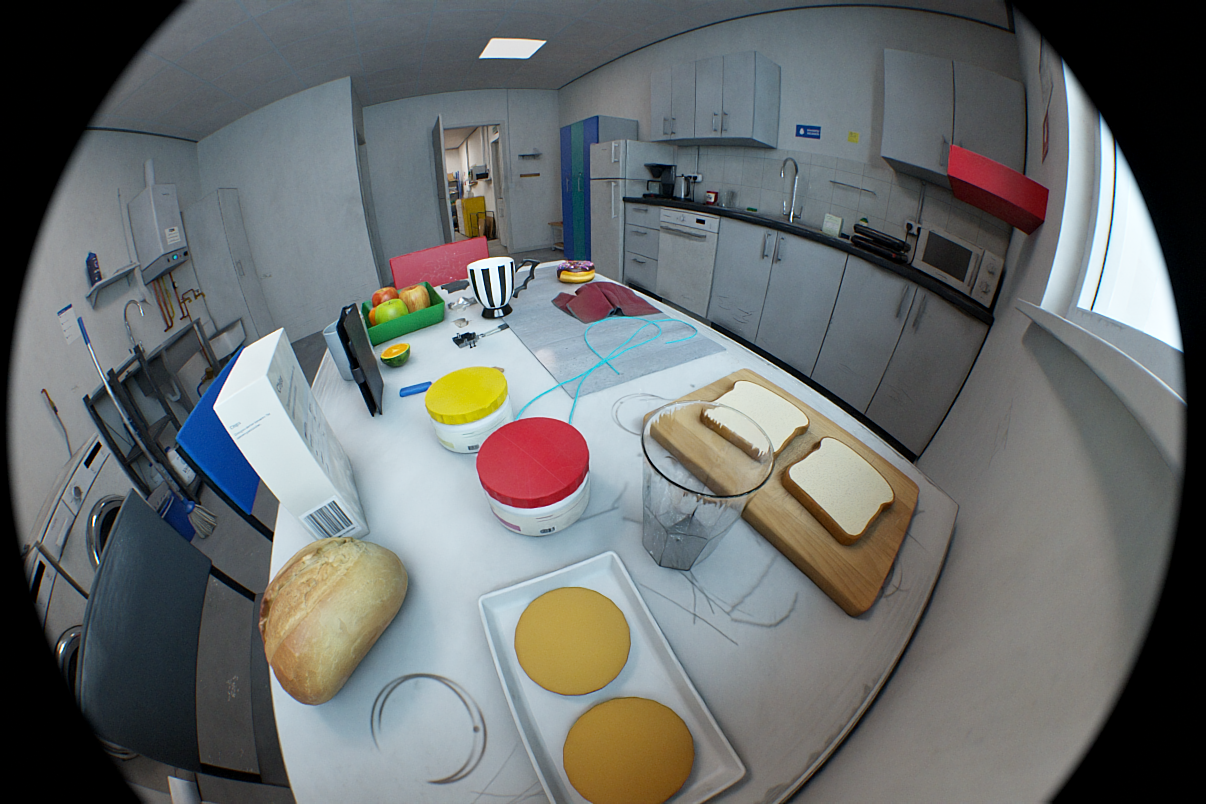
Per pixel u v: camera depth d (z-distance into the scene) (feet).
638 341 1.771
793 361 5.784
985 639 0.269
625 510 0.959
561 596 0.703
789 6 2.378
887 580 0.687
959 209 2.610
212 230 3.988
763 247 5.377
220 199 3.679
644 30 5.069
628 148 7.291
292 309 8.152
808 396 1.410
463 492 1.003
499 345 1.781
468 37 4.716
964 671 0.265
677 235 7.155
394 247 12.318
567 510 0.853
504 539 0.879
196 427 1.029
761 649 0.618
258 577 2.627
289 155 5.129
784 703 0.503
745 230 5.552
